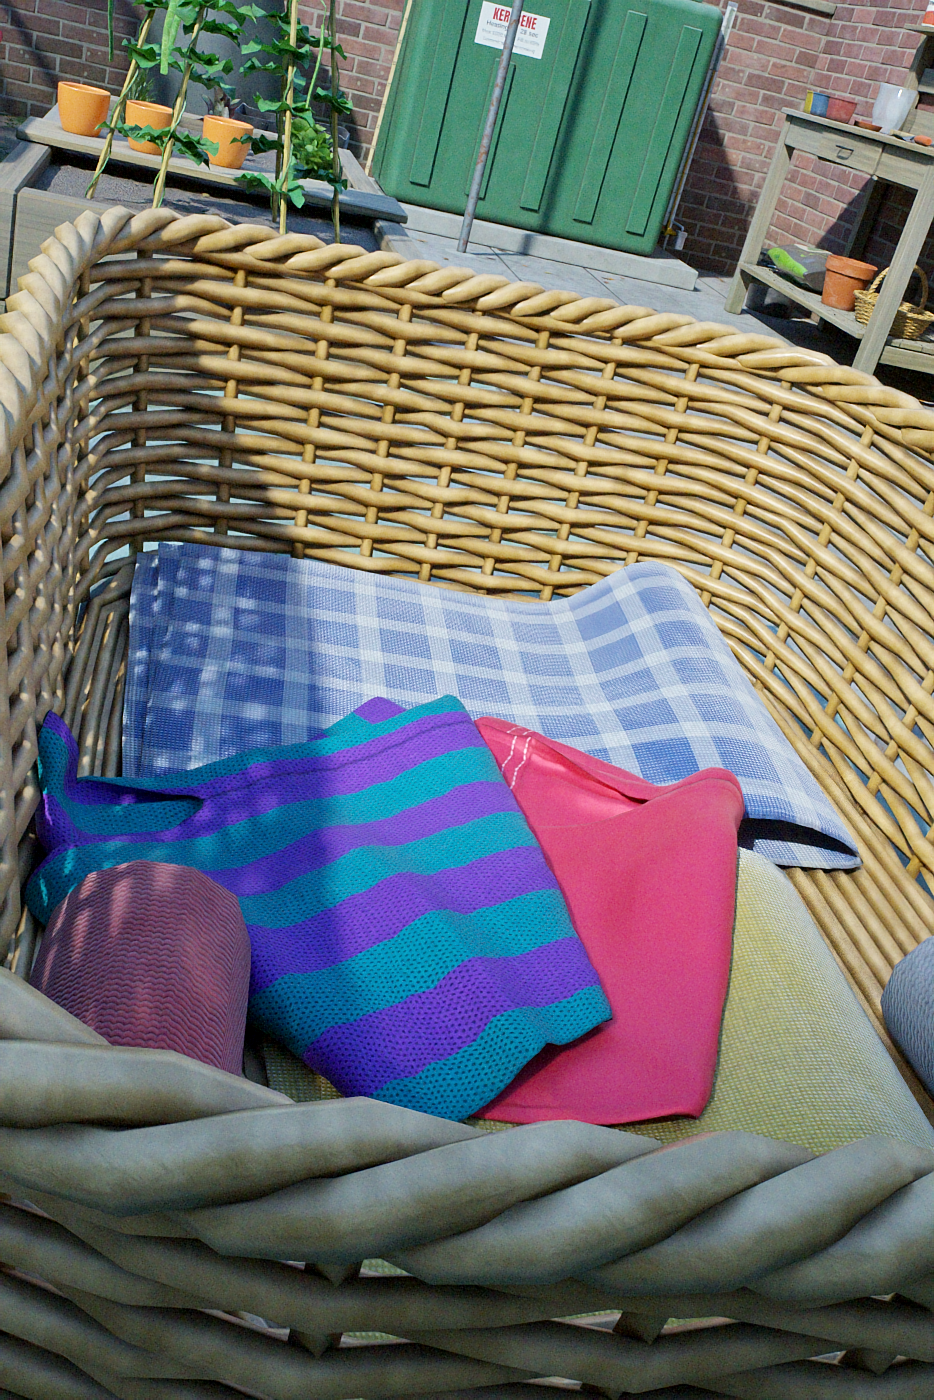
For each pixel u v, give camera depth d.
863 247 5.953
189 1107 0.149
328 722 0.536
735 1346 0.182
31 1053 0.146
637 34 5.788
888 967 0.493
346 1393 0.174
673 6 5.769
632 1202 0.151
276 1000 0.366
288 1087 0.364
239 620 0.600
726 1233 0.154
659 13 5.773
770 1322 0.178
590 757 0.532
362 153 6.563
